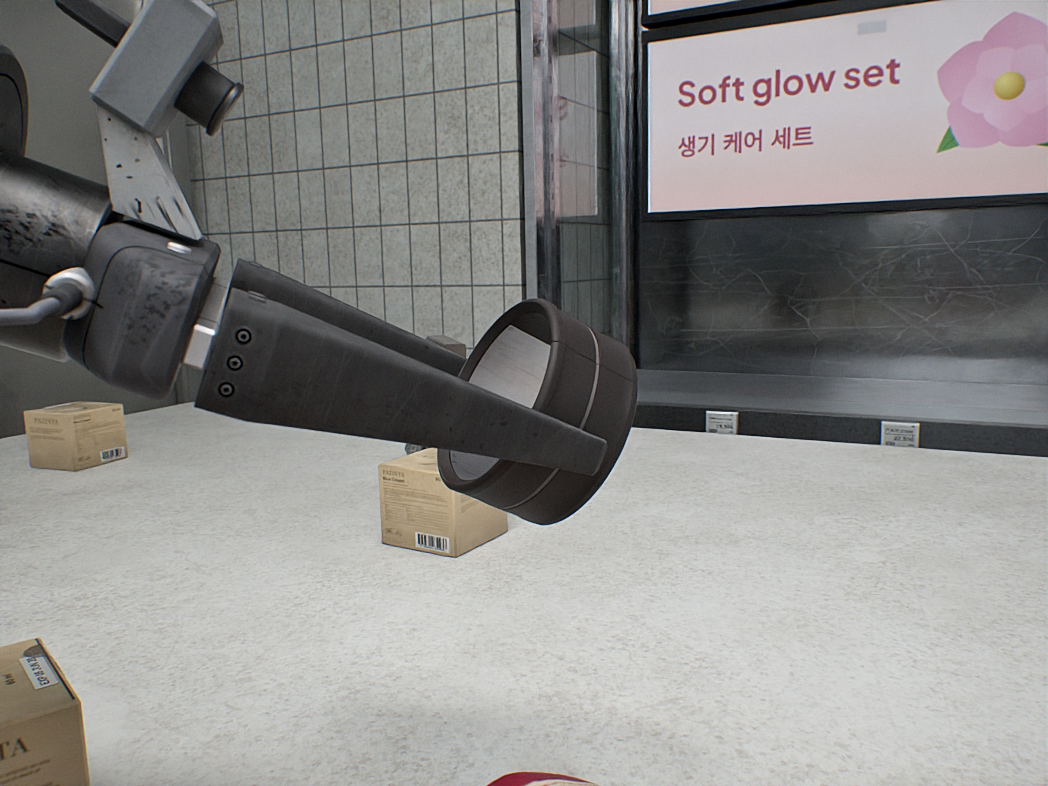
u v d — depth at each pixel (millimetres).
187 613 530
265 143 1599
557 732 386
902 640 470
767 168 1550
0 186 212
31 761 291
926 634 477
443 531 618
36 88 1434
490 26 1349
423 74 1418
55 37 1458
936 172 1425
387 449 988
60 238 215
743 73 1544
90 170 1527
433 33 1398
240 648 479
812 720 391
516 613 518
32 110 1430
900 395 1363
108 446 949
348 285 1557
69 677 450
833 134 1490
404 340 305
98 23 216
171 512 751
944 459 878
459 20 1372
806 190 1525
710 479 821
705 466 872
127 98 216
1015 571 567
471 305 1440
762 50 1523
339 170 1528
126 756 375
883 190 1467
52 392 1487
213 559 627
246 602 545
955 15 1378
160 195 229
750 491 776
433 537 624
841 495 756
